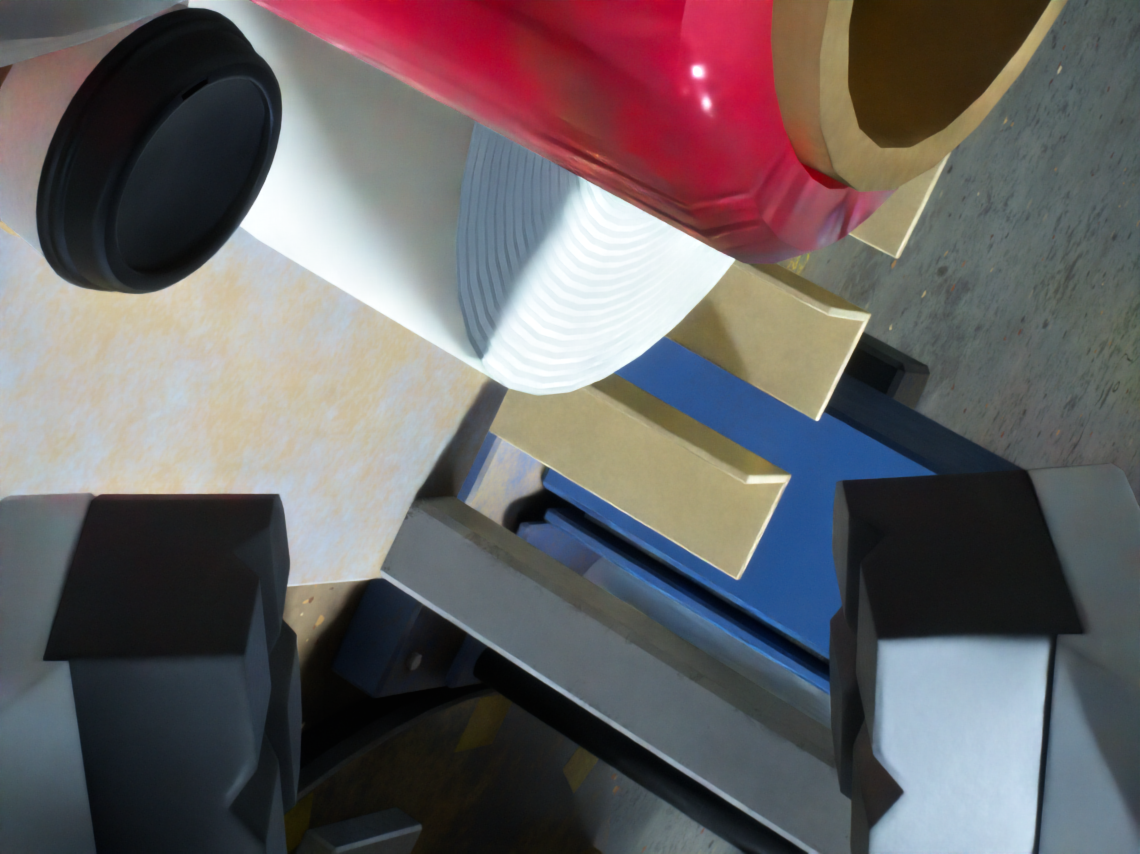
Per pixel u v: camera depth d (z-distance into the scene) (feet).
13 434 2.262
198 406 2.512
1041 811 0.367
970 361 13.873
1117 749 0.344
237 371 2.545
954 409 14.047
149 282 1.696
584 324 2.395
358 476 2.879
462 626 2.983
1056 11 0.898
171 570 0.380
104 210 1.610
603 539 8.782
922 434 8.757
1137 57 13.972
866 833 0.374
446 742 9.197
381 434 2.880
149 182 1.648
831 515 8.340
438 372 2.931
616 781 11.972
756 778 2.781
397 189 2.113
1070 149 13.647
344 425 2.793
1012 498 0.389
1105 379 17.019
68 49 1.634
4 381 2.214
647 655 2.861
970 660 0.356
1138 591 0.362
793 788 2.759
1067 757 0.356
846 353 3.230
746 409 8.529
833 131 0.762
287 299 2.564
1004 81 0.883
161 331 2.393
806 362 3.255
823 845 2.735
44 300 2.210
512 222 2.166
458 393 3.001
